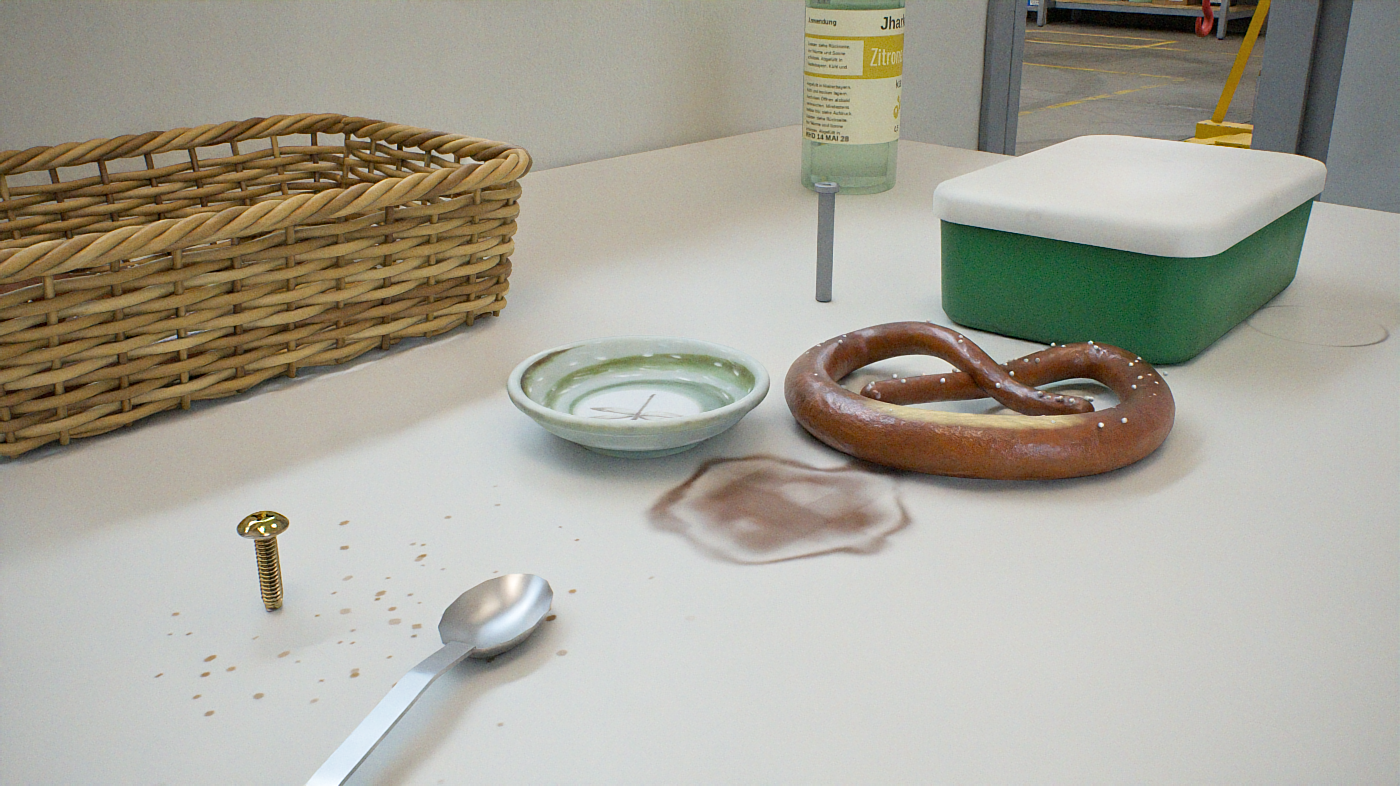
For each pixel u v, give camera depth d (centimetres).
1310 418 50.1
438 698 32.7
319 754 30.6
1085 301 56.0
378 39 84.3
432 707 32.4
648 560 39.5
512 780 29.7
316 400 52.1
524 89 93.6
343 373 55.0
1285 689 33.0
